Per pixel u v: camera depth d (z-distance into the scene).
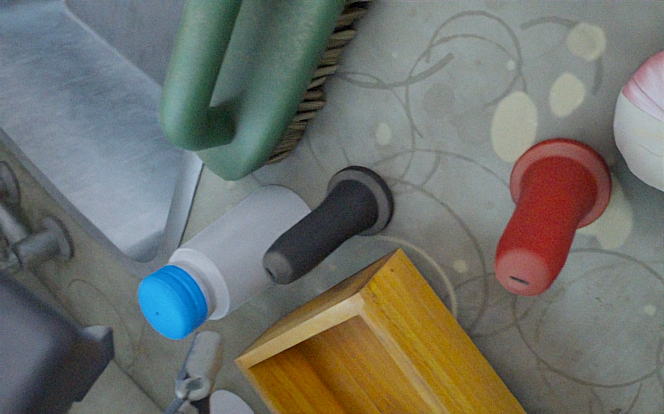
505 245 0.166
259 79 0.241
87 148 0.537
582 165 0.212
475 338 0.290
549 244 0.163
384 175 0.279
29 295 0.069
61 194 0.486
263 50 0.233
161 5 0.598
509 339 0.278
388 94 0.259
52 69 0.605
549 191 0.193
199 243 0.271
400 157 0.269
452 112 0.244
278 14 0.221
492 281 0.269
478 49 0.226
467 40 0.227
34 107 0.549
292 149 0.308
